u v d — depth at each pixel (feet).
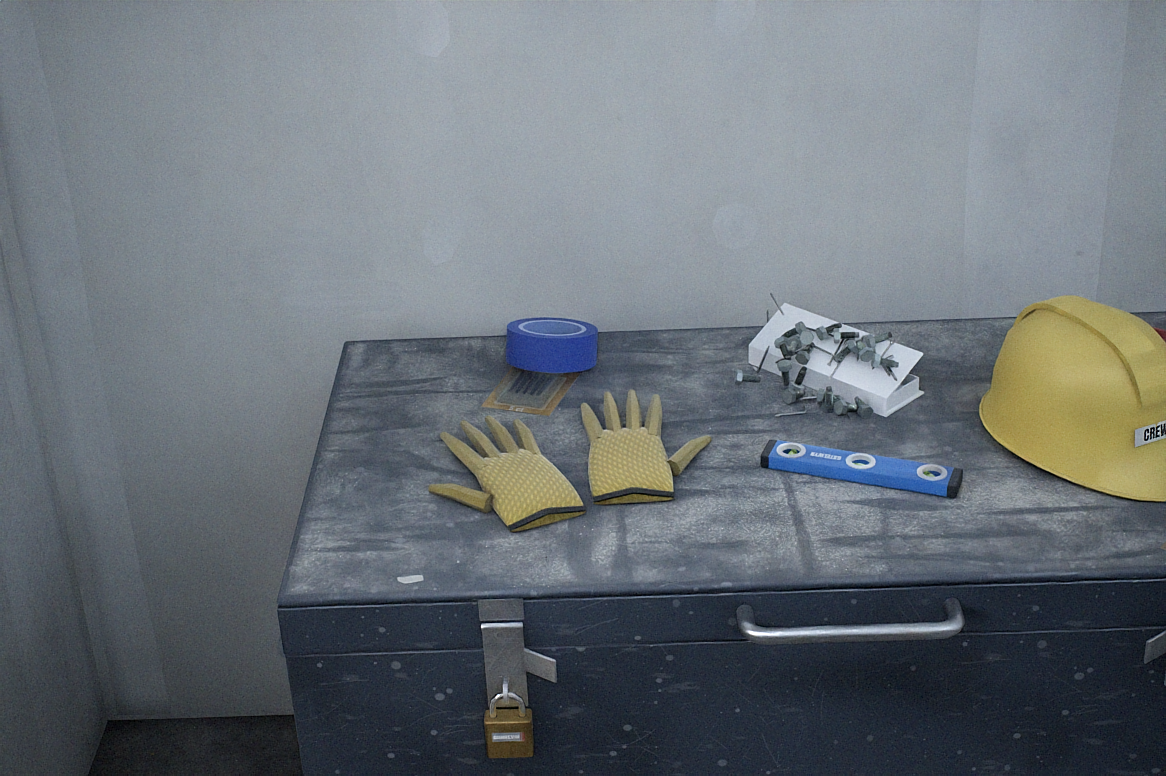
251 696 9.312
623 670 6.342
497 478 6.701
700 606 6.207
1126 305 8.211
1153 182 7.917
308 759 6.540
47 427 8.528
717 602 6.199
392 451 7.061
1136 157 7.860
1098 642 6.282
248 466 8.633
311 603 6.202
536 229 8.028
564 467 6.899
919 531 6.405
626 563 6.304
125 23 7.569
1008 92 7.714
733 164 7.877
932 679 6.361
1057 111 7.756
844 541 6.370
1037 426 6.685
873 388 7.155
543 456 6.861
